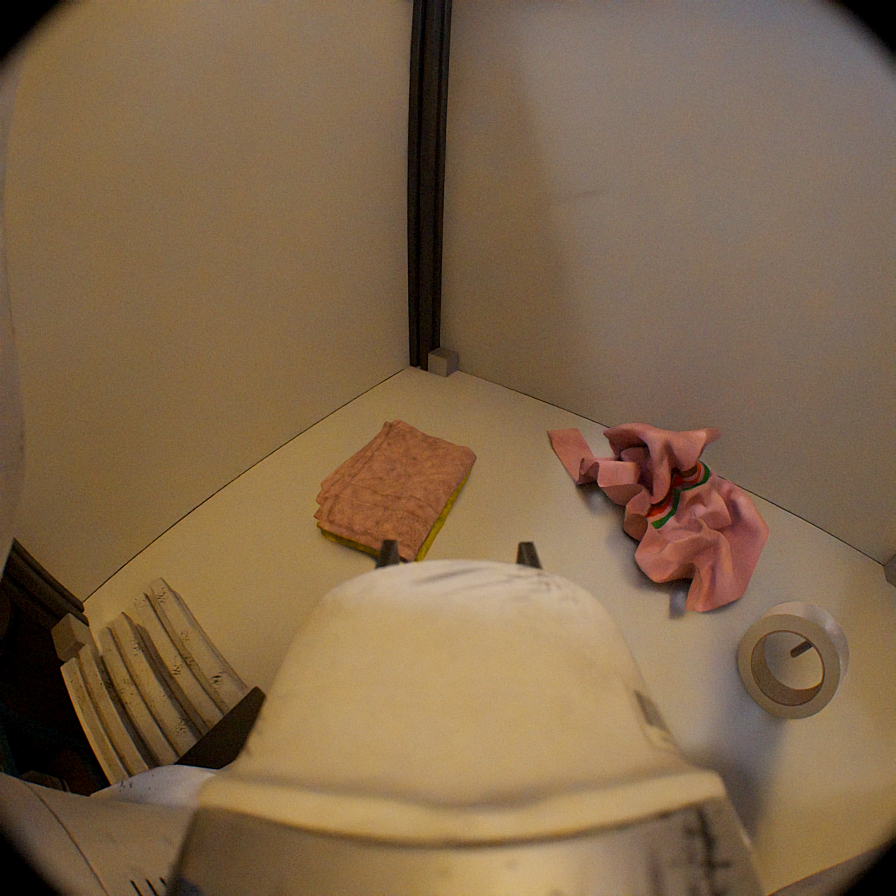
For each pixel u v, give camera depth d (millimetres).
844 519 309
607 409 493
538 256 427
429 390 563
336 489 352
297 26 164
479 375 599
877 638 187
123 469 260
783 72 102
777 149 174
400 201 430
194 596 273
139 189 168
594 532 359
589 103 266
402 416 506
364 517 327
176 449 312
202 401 322
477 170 395
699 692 216
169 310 251
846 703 149
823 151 135
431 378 592
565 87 265
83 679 149
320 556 326
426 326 554
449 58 296
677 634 263
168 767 86
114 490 255
